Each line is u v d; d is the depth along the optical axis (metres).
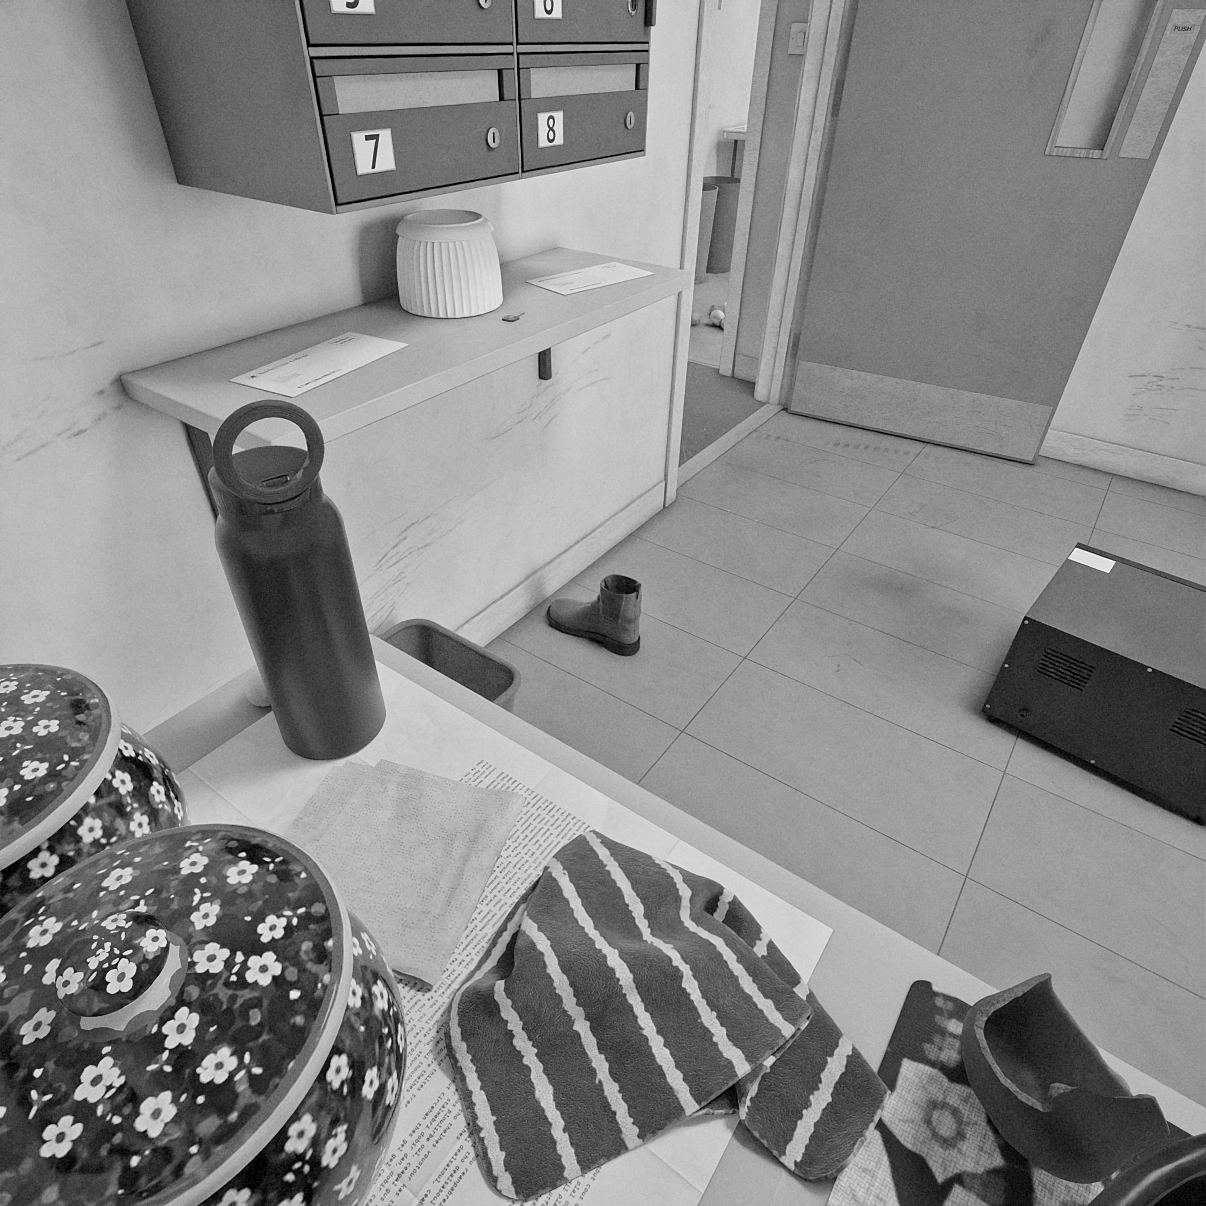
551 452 1.815
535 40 0.942
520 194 1.427
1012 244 2.367
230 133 0.841
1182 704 1.386
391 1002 0.317
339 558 0.469
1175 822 1.475
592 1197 0.343
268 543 0.435
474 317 1.180
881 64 2.287
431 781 0.525
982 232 2.388
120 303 0.942
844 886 1.355
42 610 0.999
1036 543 2.275
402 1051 0.316
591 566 2.147
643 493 2.285
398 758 0.547
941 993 0.418
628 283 1.348
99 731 0.364
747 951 0.423
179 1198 0.221
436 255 1.122
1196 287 2.280
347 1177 0.275
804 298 2.806
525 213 1.456
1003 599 2.048
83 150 0.855
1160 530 2.344
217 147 0.866
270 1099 0.240
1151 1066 1.125
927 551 2.232
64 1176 0.221
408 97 0.836
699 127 1.799
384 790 0.519
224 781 0.528
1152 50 1.997
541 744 0.560
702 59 1.712
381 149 0.823
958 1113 0.371
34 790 0.332
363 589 1.468
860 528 2.330
